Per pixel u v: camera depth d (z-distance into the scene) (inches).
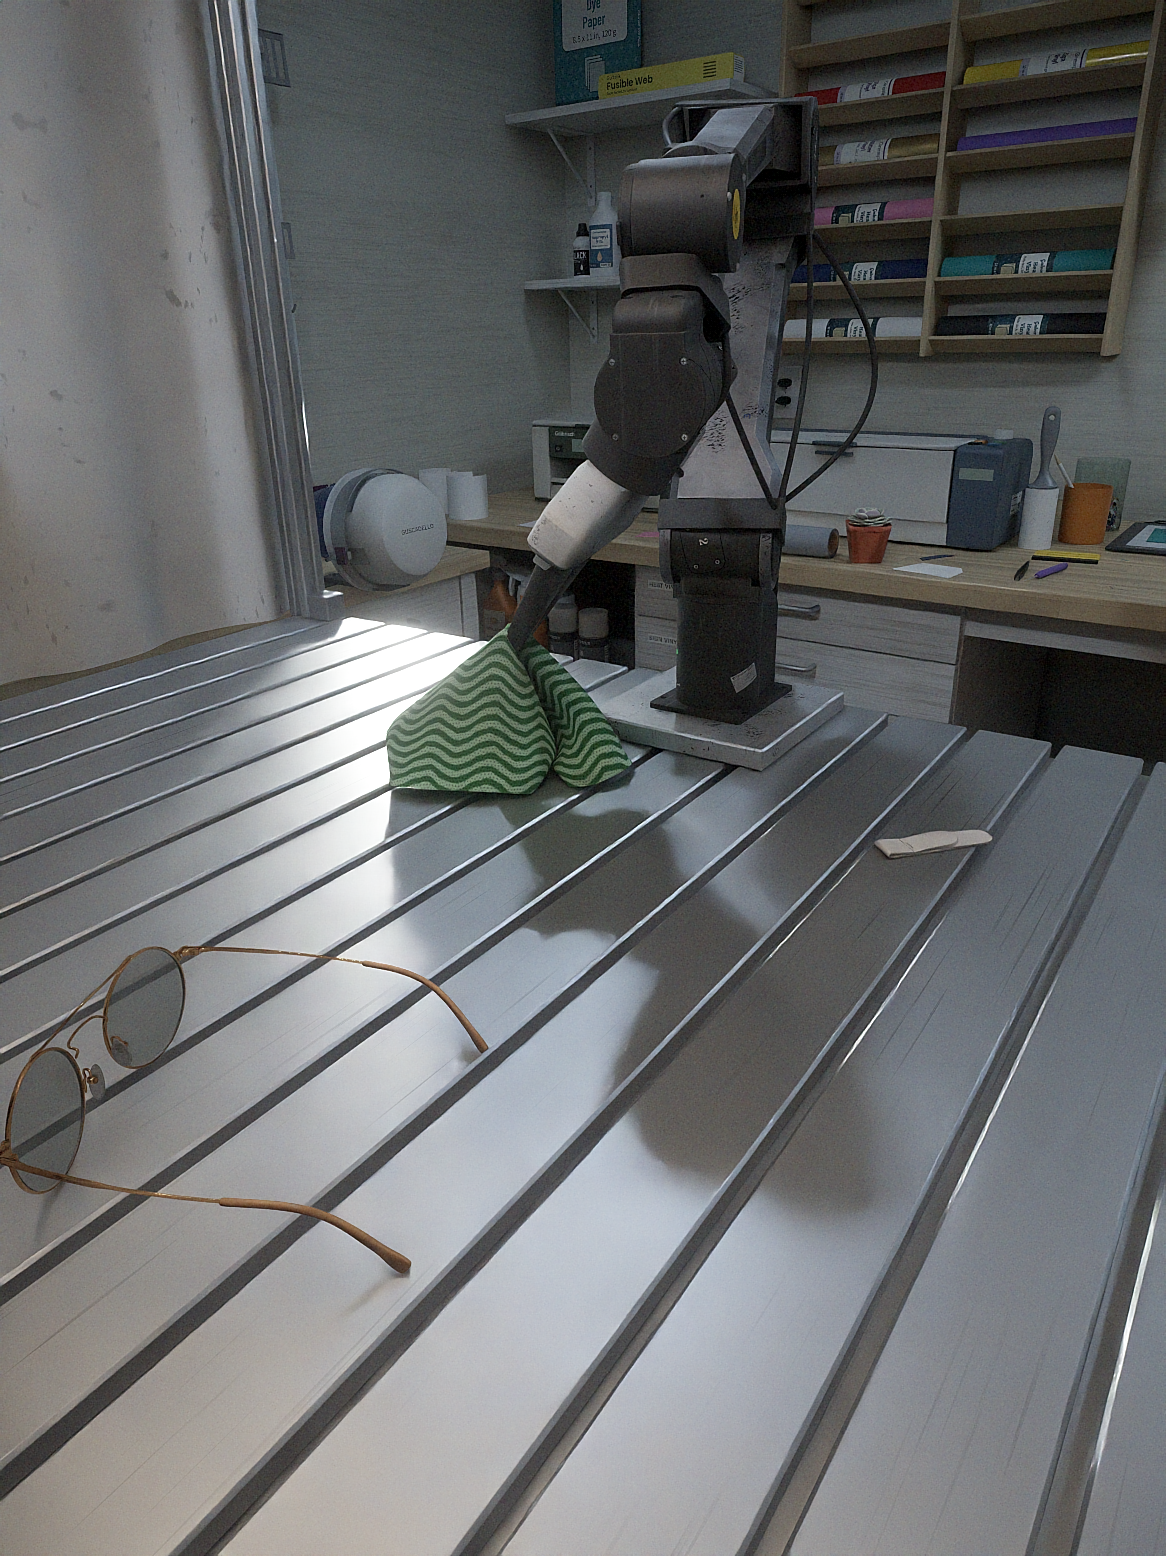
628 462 23.91
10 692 50.24
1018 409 83.72
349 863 24.78
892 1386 12.31
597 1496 11.24
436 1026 18.83
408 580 63.53
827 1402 12.51
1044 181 77.39
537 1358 12.75
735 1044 18.17
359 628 43.86
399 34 81.84
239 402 42.01
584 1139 16.49
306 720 33.71
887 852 24.25
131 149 37.22
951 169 78.36
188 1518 11.12
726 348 22.56
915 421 88.71
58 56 34.33
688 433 21.10
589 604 113.28
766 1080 17.30
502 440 101.28
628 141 95.48
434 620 73.77
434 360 92.05
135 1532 11.01
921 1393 12.22
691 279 21.12
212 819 27.21
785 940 21.17
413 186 86.11
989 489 69.08
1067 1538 11.19
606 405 21.29
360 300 84.32
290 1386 12.49
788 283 31.62
